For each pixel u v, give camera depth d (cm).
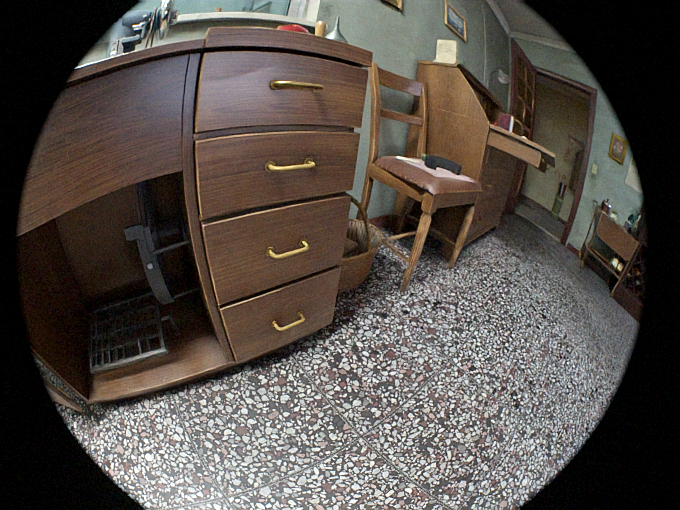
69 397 19.7
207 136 29.2
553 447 28.7
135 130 21.1
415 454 43.1
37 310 18.5
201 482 28.4
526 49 123.2
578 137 195.4
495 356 70.5
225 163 31.5
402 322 84.8
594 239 141.9
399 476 37.5
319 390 60.1
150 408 41.4
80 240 44.1
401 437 48.1
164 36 23.8
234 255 40.3
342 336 77.6
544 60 111.7
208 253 36.8
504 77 105.6
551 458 25.5
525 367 63.8
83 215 42.3
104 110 15.4
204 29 41.1
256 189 36.9
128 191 52.5
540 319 86.4
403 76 99.1
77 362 30.1
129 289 65.5
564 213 276.9
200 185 30.7
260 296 48.7
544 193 306.8
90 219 45.1
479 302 96.7
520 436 39.0
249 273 44.1
